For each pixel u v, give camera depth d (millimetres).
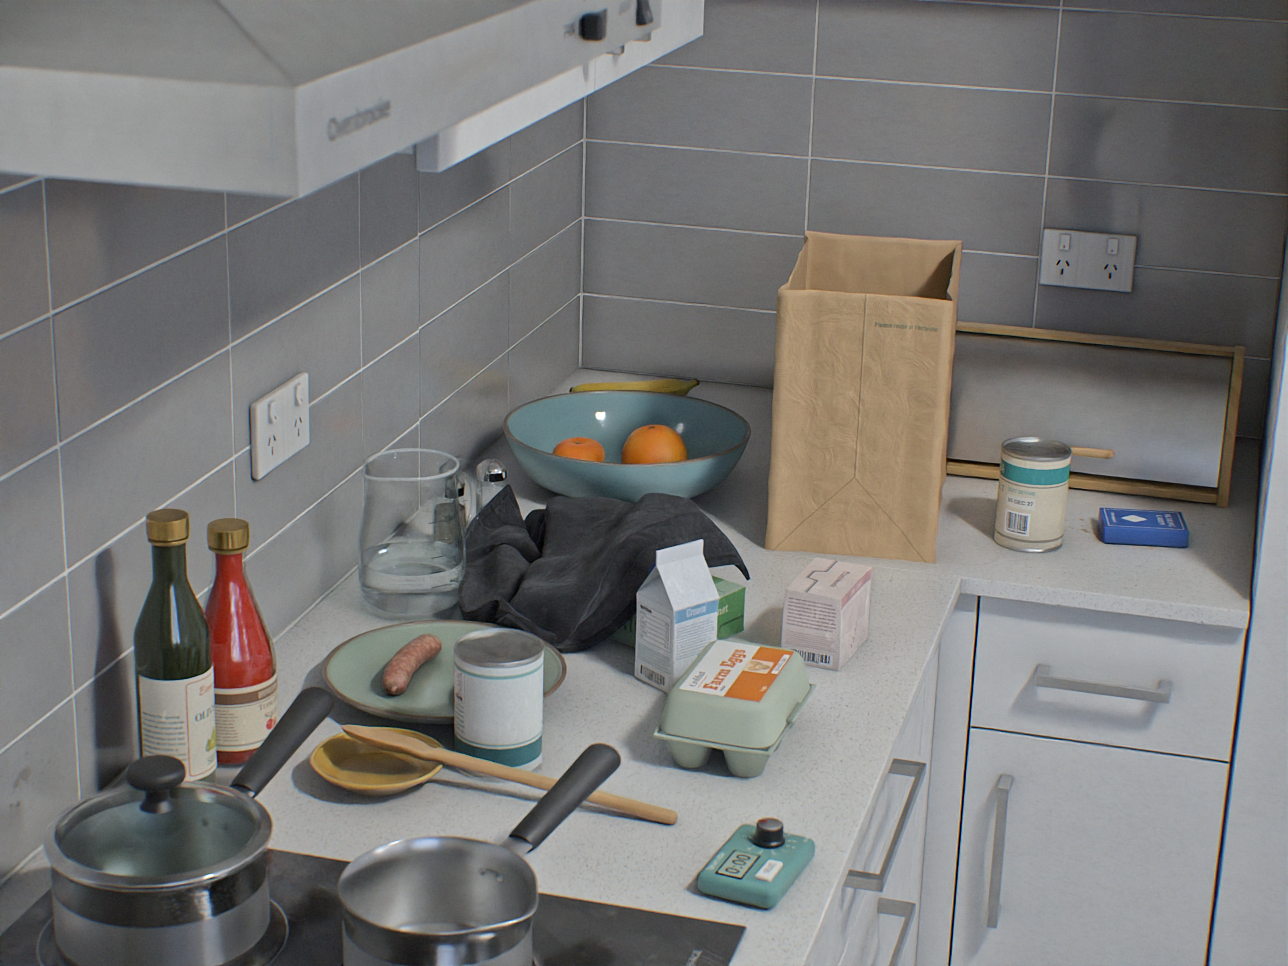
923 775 2141
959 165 2899
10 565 1704
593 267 3074
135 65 982
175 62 979
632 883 1772
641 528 2220
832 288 2665
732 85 2946
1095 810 2481
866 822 1910
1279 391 2307
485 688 1903
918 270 2642
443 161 1607
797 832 1860
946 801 2526
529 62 1258
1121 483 2683
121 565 1878
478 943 1551
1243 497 2691
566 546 2365
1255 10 2746
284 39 1000
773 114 2943
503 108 1720
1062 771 2478
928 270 2639
